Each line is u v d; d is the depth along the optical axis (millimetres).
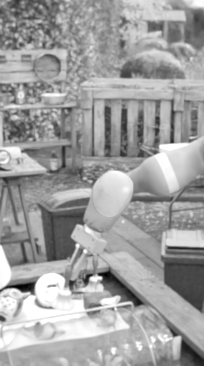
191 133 6899
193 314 1950
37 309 2141
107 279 2432
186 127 6203
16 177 3457
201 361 1770
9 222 4988
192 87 6205
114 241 4519
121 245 4430
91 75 11538
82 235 1899
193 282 3037
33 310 2132
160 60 10927
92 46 12388
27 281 2278
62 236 3896
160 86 6229
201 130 6199
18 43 7674
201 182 6165
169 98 6121
